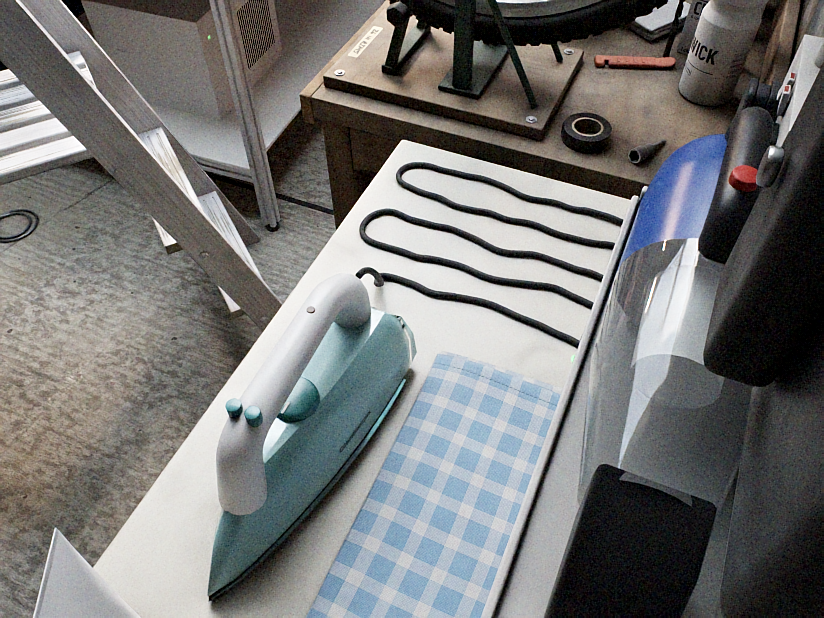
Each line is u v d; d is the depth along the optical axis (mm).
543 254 790
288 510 576
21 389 1759
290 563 579
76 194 2222
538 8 897
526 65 1012
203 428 660
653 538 339
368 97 996
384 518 597
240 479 514
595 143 901
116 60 2047
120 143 1198
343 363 613
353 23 2421
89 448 1653
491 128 948
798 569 116
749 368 153
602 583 349
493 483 616
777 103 591
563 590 358
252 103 1783
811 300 133
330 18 2444
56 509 1558
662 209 457
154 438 1668
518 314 735
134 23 1917
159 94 2086
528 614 385
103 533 1522
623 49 1070
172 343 1846
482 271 783
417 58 1026
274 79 2209
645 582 340
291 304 755
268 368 531
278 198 2202
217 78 1995
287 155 2337
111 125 1170
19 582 1458
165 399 1737
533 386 676
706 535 336
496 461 630
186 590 566
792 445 129
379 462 636
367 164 1068
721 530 414
